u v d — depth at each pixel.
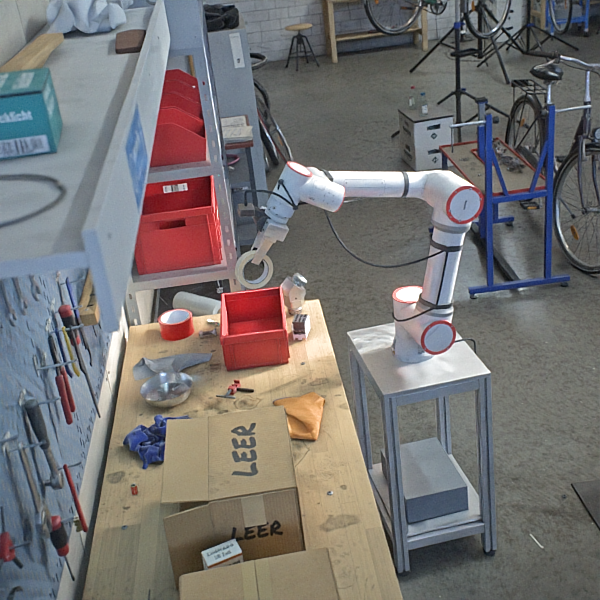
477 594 2.878
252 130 5.725
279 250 5.582
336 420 2.332
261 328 2.818
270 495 1.793
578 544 3.036
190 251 3.022
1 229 0.979
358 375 3.091
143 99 1.544
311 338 2.749
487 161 4.396
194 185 3.327
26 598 1.510
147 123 1.551
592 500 3.208
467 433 3.641
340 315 4.691
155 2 2.591
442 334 2.648
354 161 7.082
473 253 5.237
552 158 4.427
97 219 0.914
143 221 2.953
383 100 8.746
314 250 5.524
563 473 3.366
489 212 4.511
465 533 2.960
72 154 1.228
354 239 5.619
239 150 5.770
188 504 2.084
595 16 11.277
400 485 2.820
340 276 5.136
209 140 2.807
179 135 2.856
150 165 2.887
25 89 1.212
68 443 1.920
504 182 4.458
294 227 5.915
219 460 1.900
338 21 10.965
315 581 1.573
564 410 3.725
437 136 6.586
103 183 1.023
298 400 2.390
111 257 0.953
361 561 1.866
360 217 5.956
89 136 1.308
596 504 3.188
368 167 6.907
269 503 1.801
